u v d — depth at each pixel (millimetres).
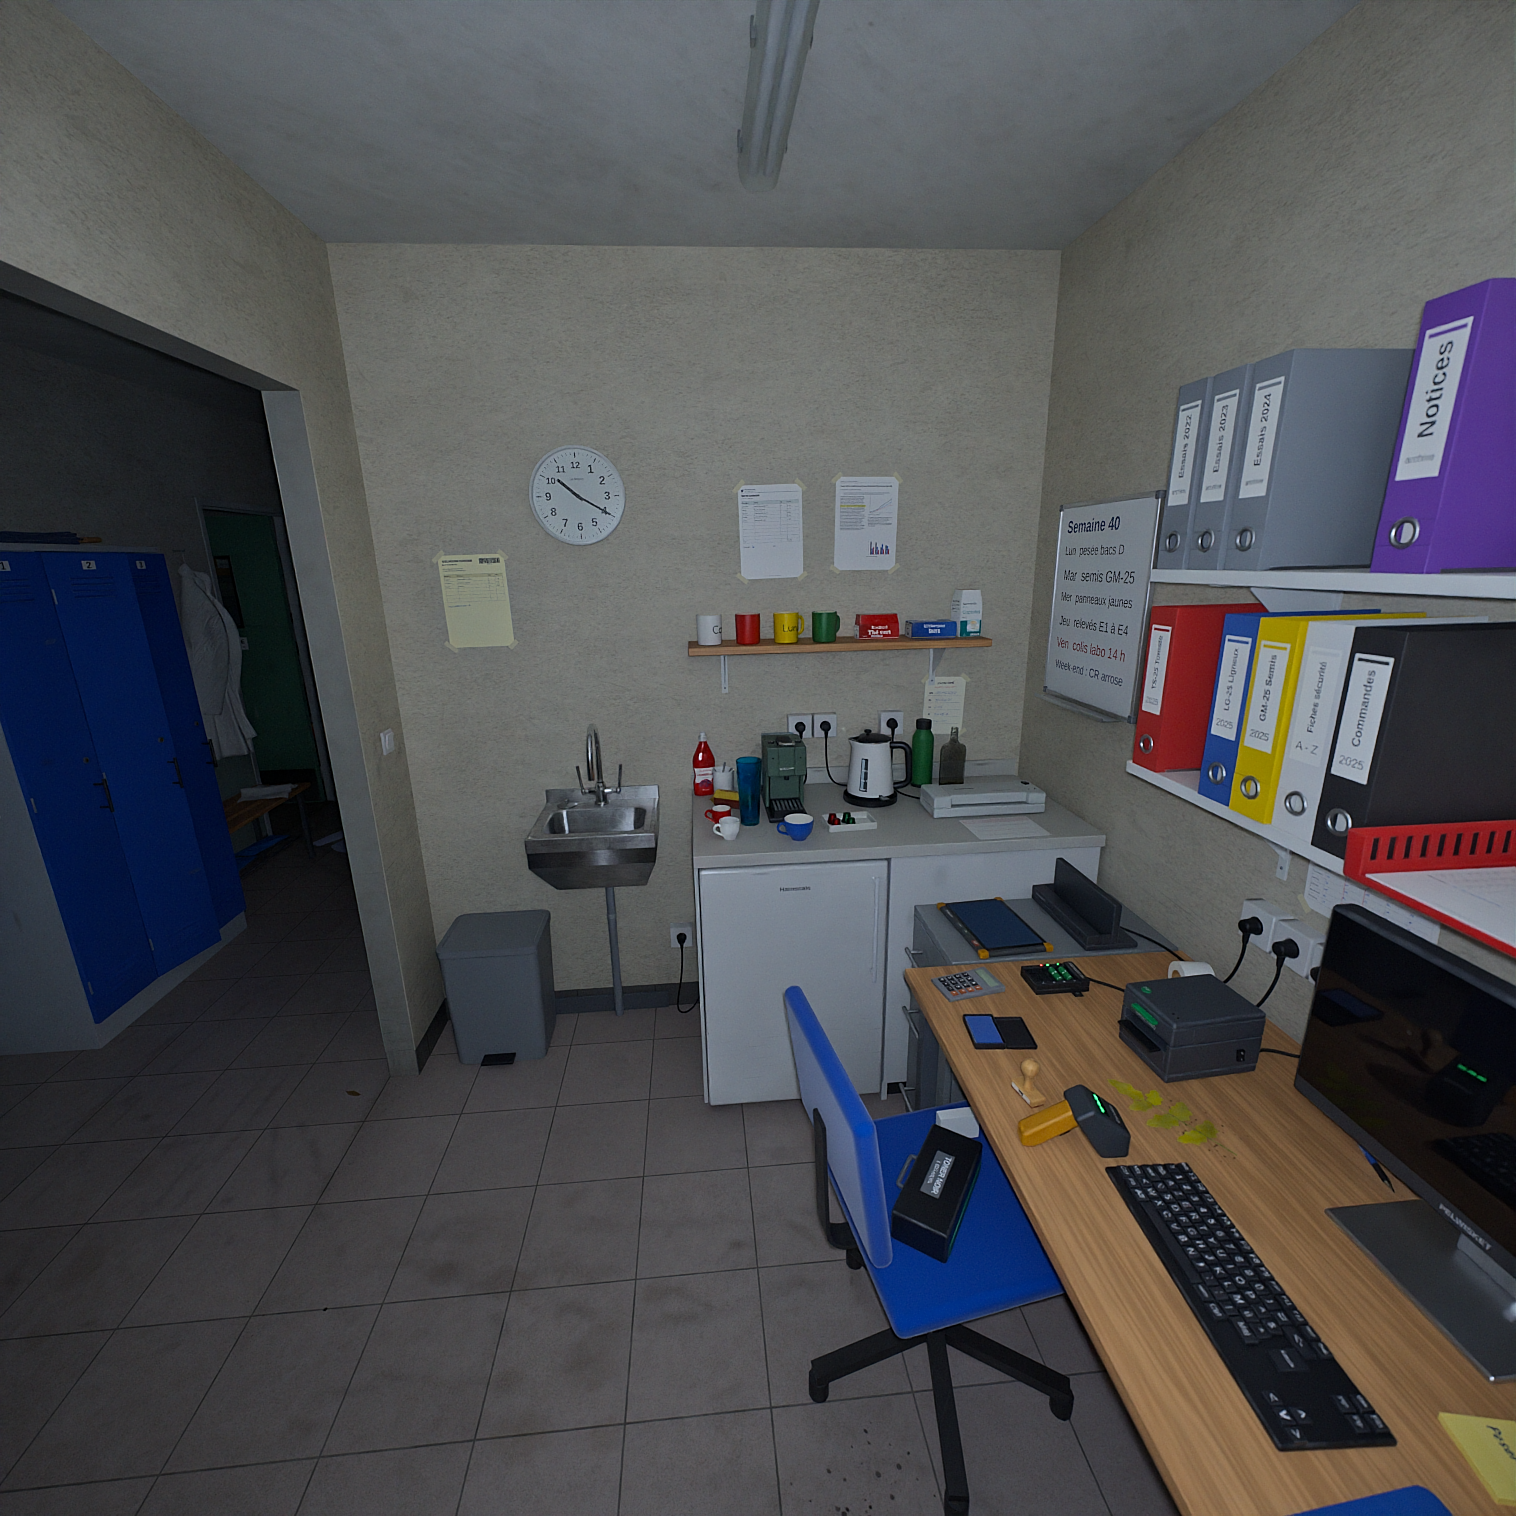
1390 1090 1005
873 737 2308
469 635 2350
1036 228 2039
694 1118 2220
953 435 2308
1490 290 787
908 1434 1410
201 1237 1860
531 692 2418
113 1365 1564
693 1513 1300
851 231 2032
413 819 2476
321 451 1956
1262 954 1517
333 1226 1883
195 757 3133
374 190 1754
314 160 1619
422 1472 1368
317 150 1581
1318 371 1056
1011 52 1320
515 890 2606
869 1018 2171
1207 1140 1181
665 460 2258
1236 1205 1063
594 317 2135
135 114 1328
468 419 2181
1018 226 2024
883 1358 1481
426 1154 2107
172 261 1409
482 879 2584
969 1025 1462
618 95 1417
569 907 2641
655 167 1679
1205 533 1233
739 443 2262
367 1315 1657
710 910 2030
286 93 1389
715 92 1414
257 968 3110
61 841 2460
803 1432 1417
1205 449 1224
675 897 2666
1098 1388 1480
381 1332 1620
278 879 3997
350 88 1378
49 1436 1438
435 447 2194
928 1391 1482
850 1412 1448
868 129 1548
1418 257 1137
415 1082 2402
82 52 1214
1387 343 1193
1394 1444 769
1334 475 1101
